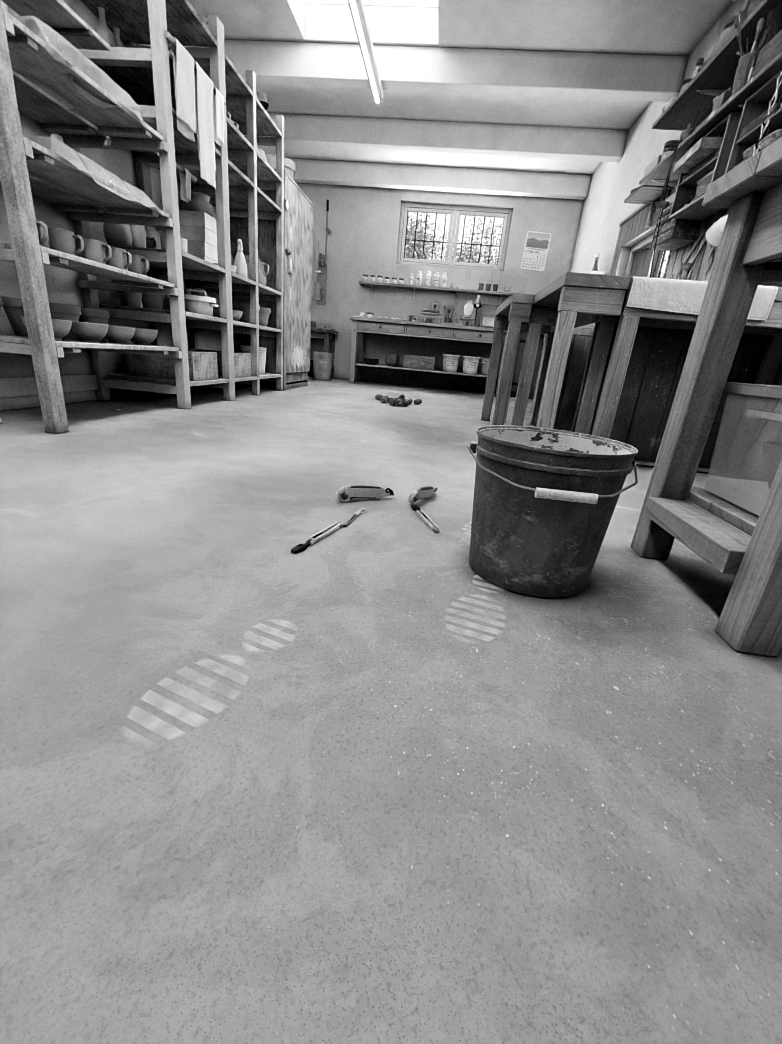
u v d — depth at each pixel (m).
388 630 0.656
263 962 0.292
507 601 0.767
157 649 0.573
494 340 3.009
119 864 0.339
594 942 0.318
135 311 2.360
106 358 2.586
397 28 3.290
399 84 3.454
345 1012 0.273
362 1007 0.276
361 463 1.634
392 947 0.305
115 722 0.461
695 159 2.436
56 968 0.281
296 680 0.542
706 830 0.404
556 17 2.949
